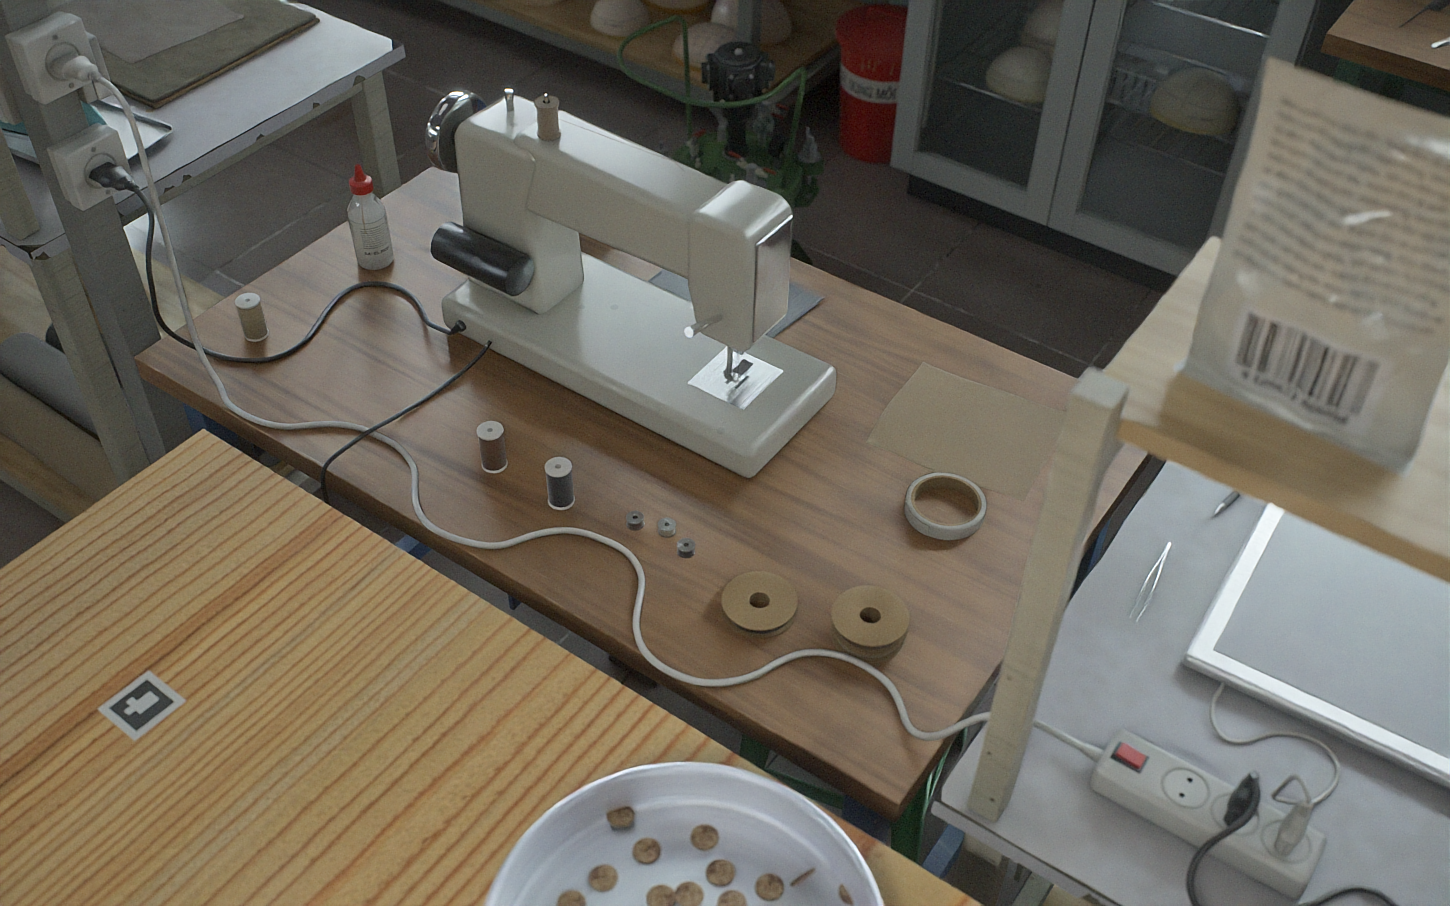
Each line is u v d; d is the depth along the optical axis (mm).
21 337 2564
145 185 1892
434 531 1576
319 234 3245
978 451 1688
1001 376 1785
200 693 1342
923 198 3378
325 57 2138
